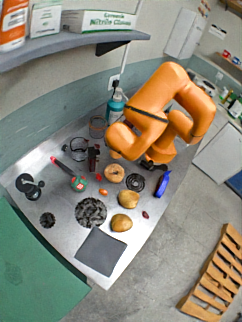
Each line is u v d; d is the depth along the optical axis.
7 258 0.368
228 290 1.120
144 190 0.666
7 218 0.446
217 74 1.477
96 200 0.593
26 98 0.391
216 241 1.488
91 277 0.436
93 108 0.763
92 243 0.493
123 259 0.495
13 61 0.155
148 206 0.630
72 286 0.389
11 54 0.152
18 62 0.165
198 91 0.346
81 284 0.401
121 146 0.400
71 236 0.499
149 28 0.587
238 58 1.145
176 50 0.832
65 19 0.219
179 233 1.469
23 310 0.264
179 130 0.559
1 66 0.142
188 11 0.550
